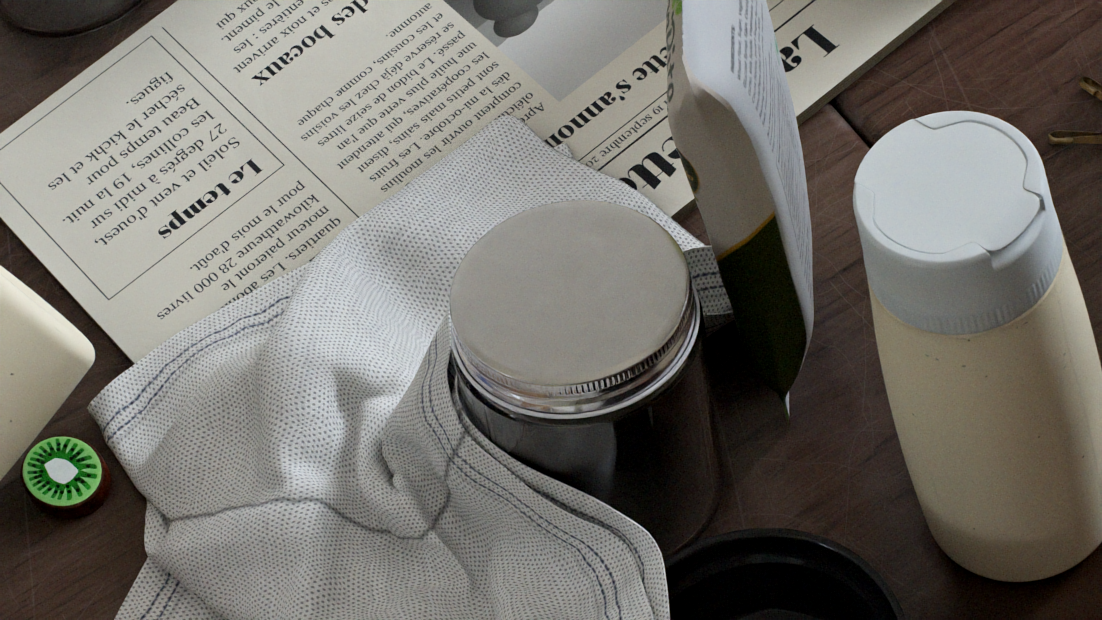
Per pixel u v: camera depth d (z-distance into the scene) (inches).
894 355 34.60
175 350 42.42
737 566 37.30
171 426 41.15
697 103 34.43
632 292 36.58
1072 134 41.13
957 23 42.70
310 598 38.57
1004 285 33.07
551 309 36.57
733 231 36.67
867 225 33.15
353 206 43.19
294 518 38.99
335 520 39.29
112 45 46.16
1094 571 37.66
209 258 43.29
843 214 41.42
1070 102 41.54
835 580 36.94
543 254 37.12
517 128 42.70
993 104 41.82
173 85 45.18
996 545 36.89
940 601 37.98
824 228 41.37
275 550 39.01
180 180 44.18
